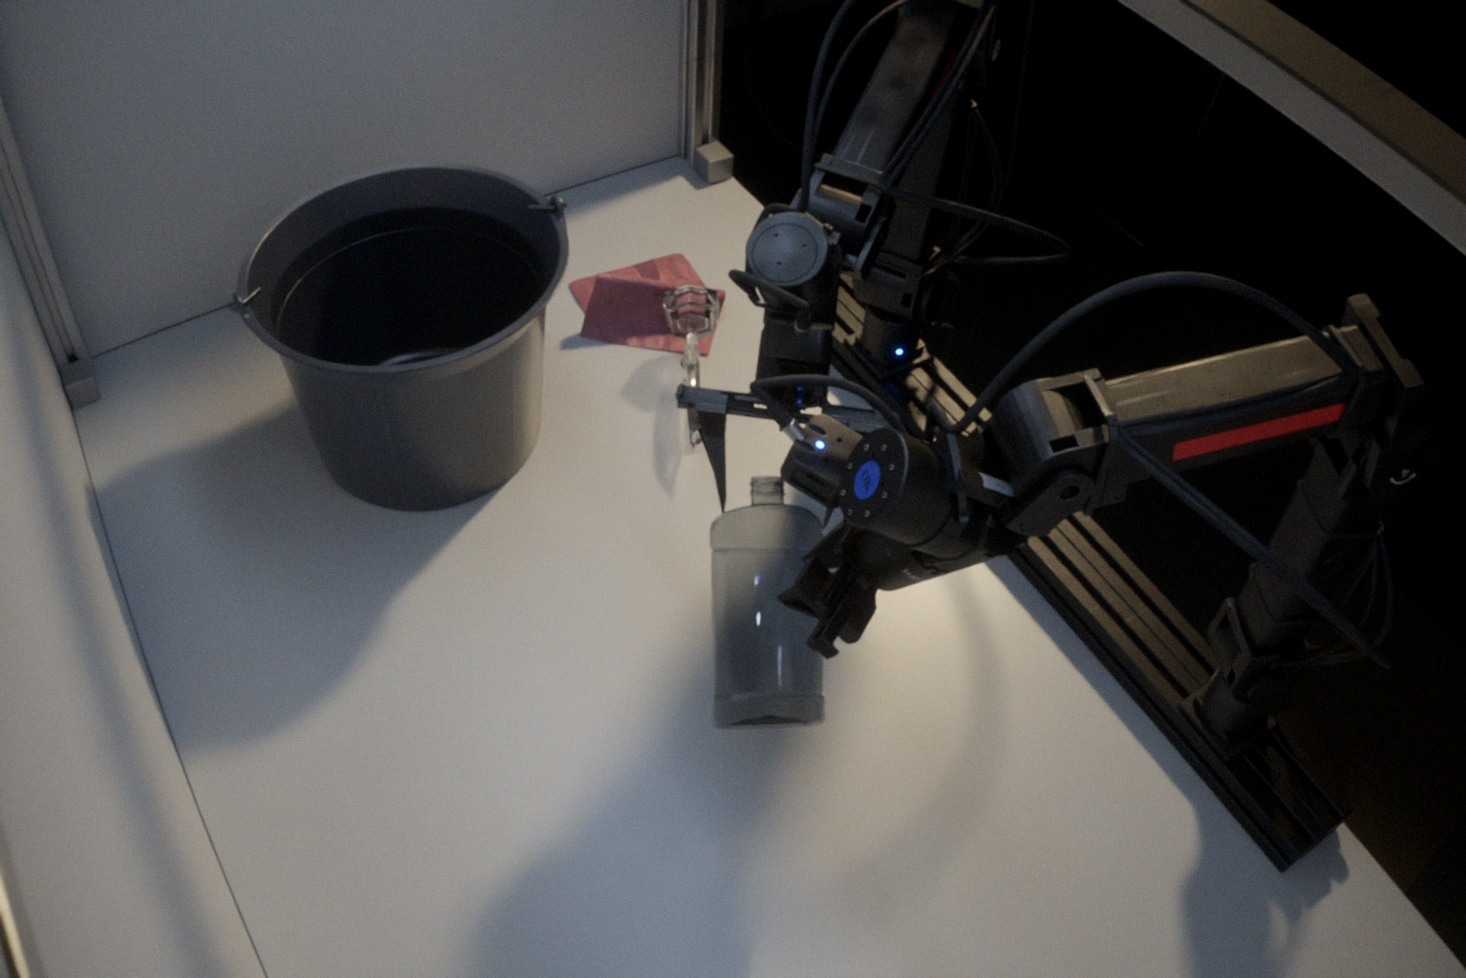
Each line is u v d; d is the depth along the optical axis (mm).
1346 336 758
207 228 1386
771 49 2656
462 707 1126
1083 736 1126
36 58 1126
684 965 976
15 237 1208
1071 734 1127
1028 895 1021
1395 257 3081
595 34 1490
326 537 1247
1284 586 910
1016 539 808
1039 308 2842
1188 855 1045
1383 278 3013
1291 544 897
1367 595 2322
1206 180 3241
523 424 1268
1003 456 777
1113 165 3254
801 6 2614
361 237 1295
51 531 812
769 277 955
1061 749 1116
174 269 1397
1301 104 363
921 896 1021
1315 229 3132
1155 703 1131
